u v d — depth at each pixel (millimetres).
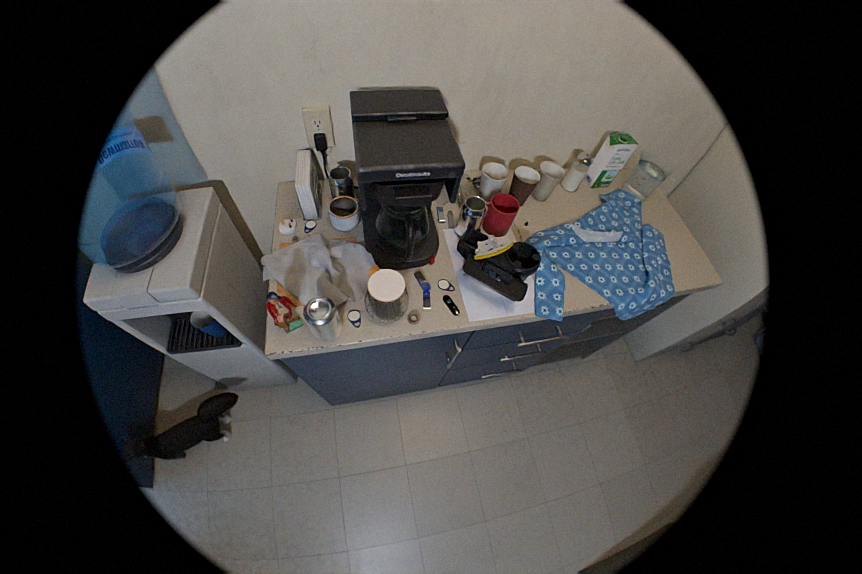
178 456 1154
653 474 1370
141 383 1202
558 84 803
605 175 1001
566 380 1602
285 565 1072
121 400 1045
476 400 1510
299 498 1218
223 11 499
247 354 1013
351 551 1134
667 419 1525
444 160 543
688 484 1337
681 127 990
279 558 1083
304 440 1342
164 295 632
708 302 1213
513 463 1372
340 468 1299
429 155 546
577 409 1526
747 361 1752
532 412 1502
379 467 1318
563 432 1461
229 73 623
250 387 1367
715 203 1122
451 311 741
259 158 838
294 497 1217
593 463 1391
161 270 638
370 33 622
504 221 822
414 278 784
